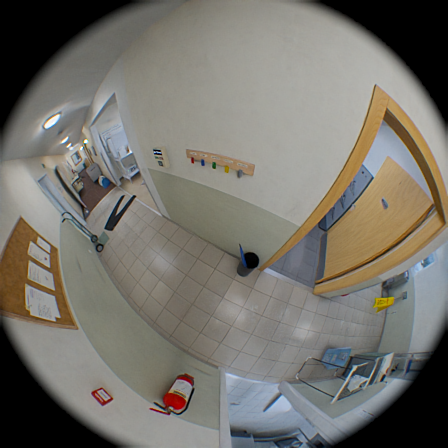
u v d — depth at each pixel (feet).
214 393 1.156
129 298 4.352
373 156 2.358
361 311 3.311
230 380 2.432
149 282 4.997
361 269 2.320
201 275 5.420
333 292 3.694
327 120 0.775
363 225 2.835
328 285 3.911
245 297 4.905
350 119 0.520
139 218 7.095
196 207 4.216
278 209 2.493
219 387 1.513
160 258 5.743
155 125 2.094
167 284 5.055
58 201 3.055
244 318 4.362
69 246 2.439
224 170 2.443
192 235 6.562
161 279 5.156
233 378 2.510
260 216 2.961
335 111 0.594
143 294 4.614
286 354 3.103
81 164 15.338
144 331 2.955
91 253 4.428
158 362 1.732
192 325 4.098
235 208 3.224
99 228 6.494
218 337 3.845
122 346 1.400
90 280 2.673
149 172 4.008
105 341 1.059
